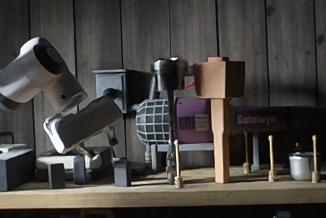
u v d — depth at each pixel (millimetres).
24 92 1654
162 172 1958
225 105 1688
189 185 1696
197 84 1723
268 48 2068
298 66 2059
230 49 2082
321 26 2045
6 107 1662
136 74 2121
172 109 1733
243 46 2076
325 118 1877
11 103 1660
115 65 2128
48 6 2147
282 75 2066
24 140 2175
